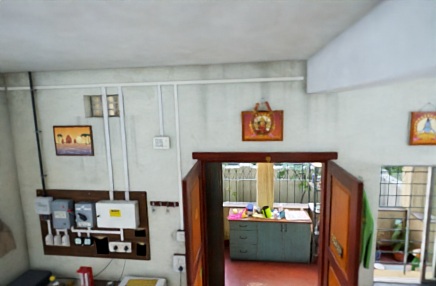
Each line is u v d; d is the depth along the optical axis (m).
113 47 1.407
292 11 0.925
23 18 0.935
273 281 3.414
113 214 2.212
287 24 1.074
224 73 2.037
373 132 1.956
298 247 3.722
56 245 2.431
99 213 2.228
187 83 2.072
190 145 2.152
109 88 2.174
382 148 1.963
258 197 4.043
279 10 0.912
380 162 1.979
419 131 1.903
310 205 3.940
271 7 0.882
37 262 2.507
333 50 1.351
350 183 1.532
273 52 1.641
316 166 3.591
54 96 2.247
